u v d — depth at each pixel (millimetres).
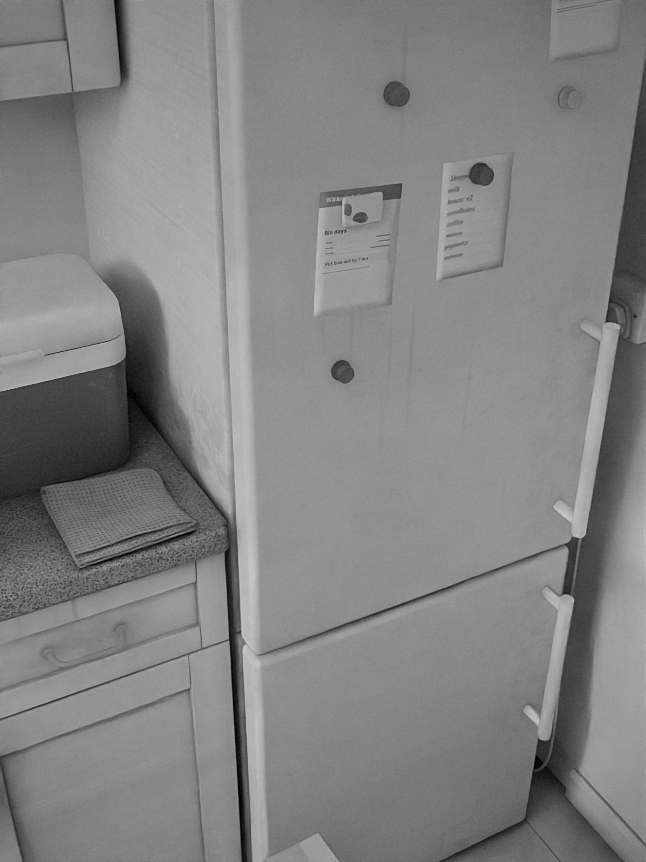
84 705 1392
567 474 1566
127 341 1611
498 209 1268
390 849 1815
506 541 1571
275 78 1053
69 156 1637
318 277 1189
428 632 1582
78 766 1449
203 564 1377
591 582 1872
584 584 1892
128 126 1357
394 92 1106
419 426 1373
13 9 1204
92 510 1352
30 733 1370
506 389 1419
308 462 1311
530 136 1240
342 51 1074
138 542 1294
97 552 1277
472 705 1728
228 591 1460
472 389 1389
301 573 1395
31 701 1346
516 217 1288
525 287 1349
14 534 1331
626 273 1590
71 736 1417
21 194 1629
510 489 1520
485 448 1454
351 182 1152
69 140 1626
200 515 1367
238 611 1463
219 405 1303
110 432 1421
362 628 1508
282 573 1378
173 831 1610
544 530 1602
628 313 1565
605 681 1905
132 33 1258
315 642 1478
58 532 1335
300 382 1247
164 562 1321
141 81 1271
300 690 1504
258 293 1161
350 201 1153
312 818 1663
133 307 1537
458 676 1672
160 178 1294
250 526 1320
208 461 1397
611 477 1752
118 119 1387
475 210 1252
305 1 1030
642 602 1758
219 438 1334
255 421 1241
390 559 1466
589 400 1512
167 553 1316
